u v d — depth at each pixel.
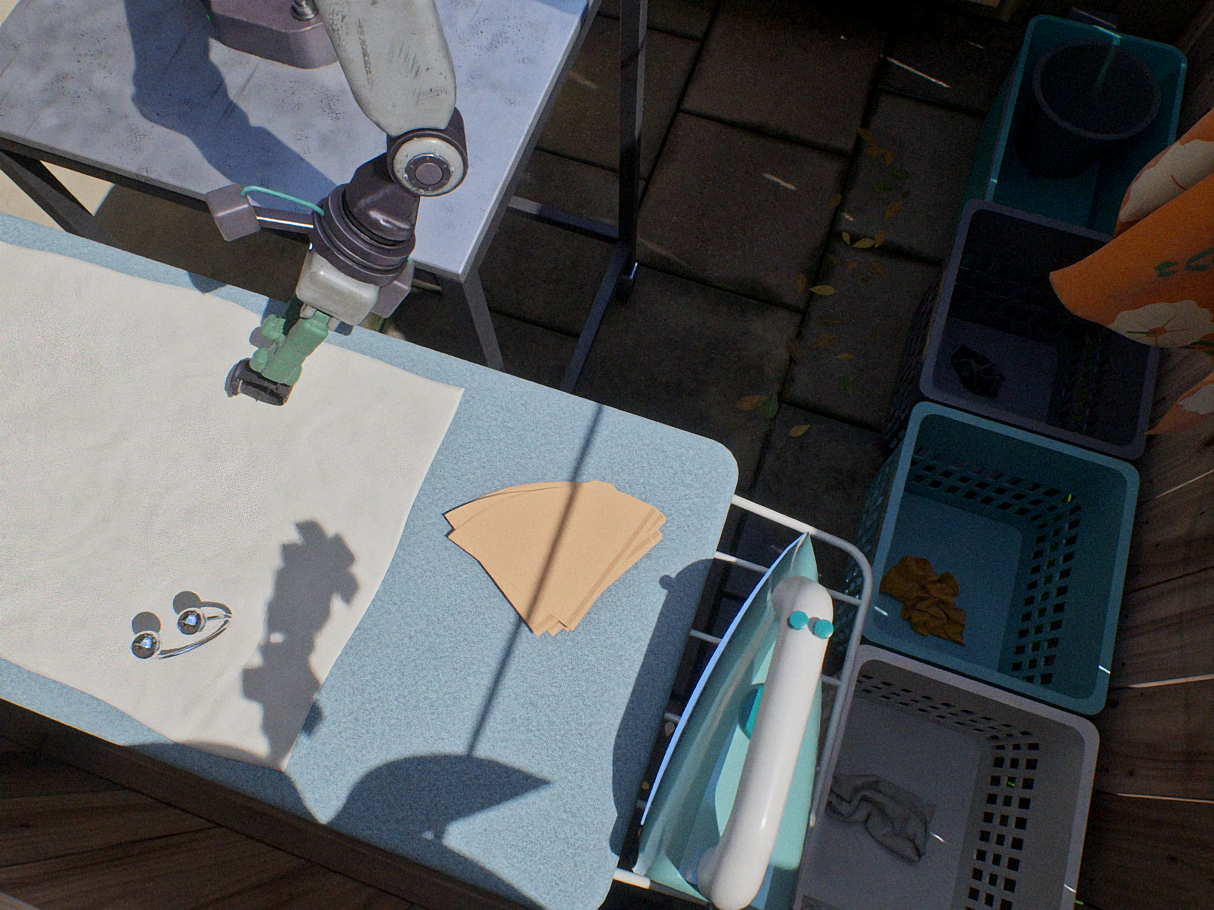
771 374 1.691
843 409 1.666
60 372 0.735
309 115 0.803
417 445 0.710
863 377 1.687
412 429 0.715
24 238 0.780
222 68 0.822
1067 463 1.318
